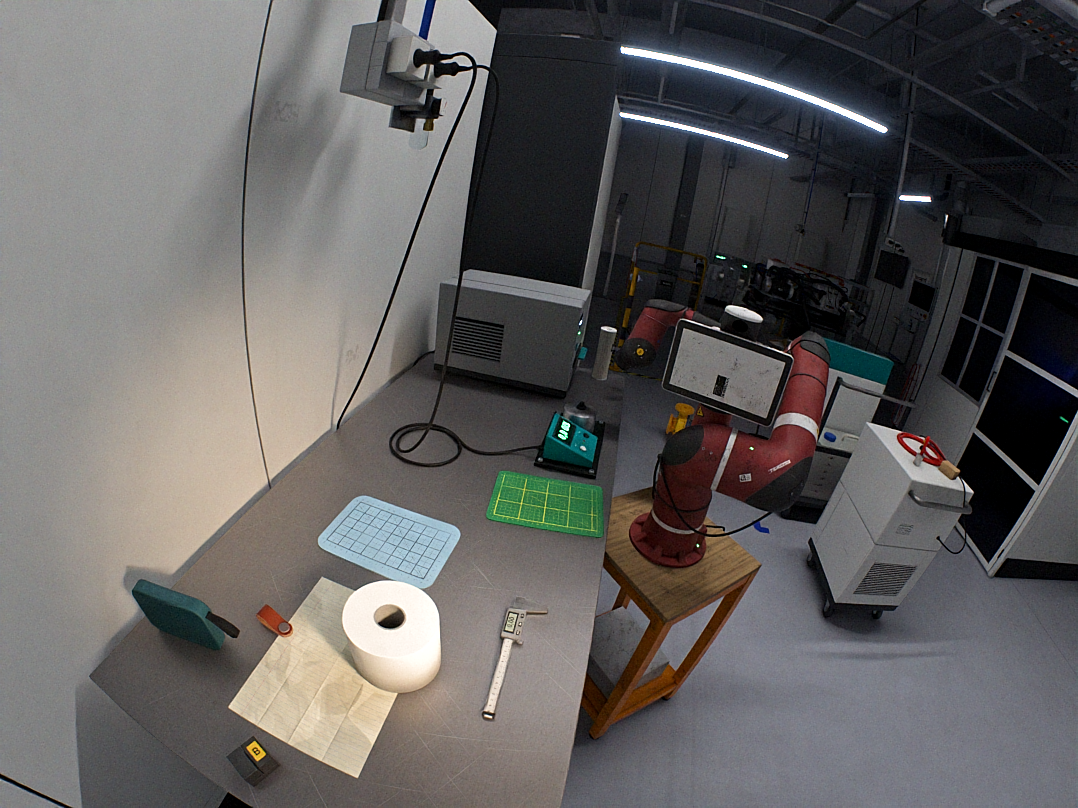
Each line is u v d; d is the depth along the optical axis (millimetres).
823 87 4139
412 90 709
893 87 4052
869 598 1648
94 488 404
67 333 335
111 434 435
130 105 319
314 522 772
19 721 220
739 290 4911
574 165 1594
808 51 4188
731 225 11126
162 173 421
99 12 215
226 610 535
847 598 1664
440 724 481
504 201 1696
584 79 1438
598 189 1736
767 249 10651
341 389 1145
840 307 4598
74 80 229
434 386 1376
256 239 684
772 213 10338
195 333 590
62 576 334
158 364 518
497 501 941
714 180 10961
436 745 450
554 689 565
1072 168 1863
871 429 1778
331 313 1016
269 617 539
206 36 377
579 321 1325
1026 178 3647
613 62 1389
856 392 2439
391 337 1381
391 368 1431
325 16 589
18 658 243
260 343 777
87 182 304
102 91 270
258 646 502
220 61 427
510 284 1434
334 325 1043
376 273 1185
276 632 533
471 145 1565
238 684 434
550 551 835
